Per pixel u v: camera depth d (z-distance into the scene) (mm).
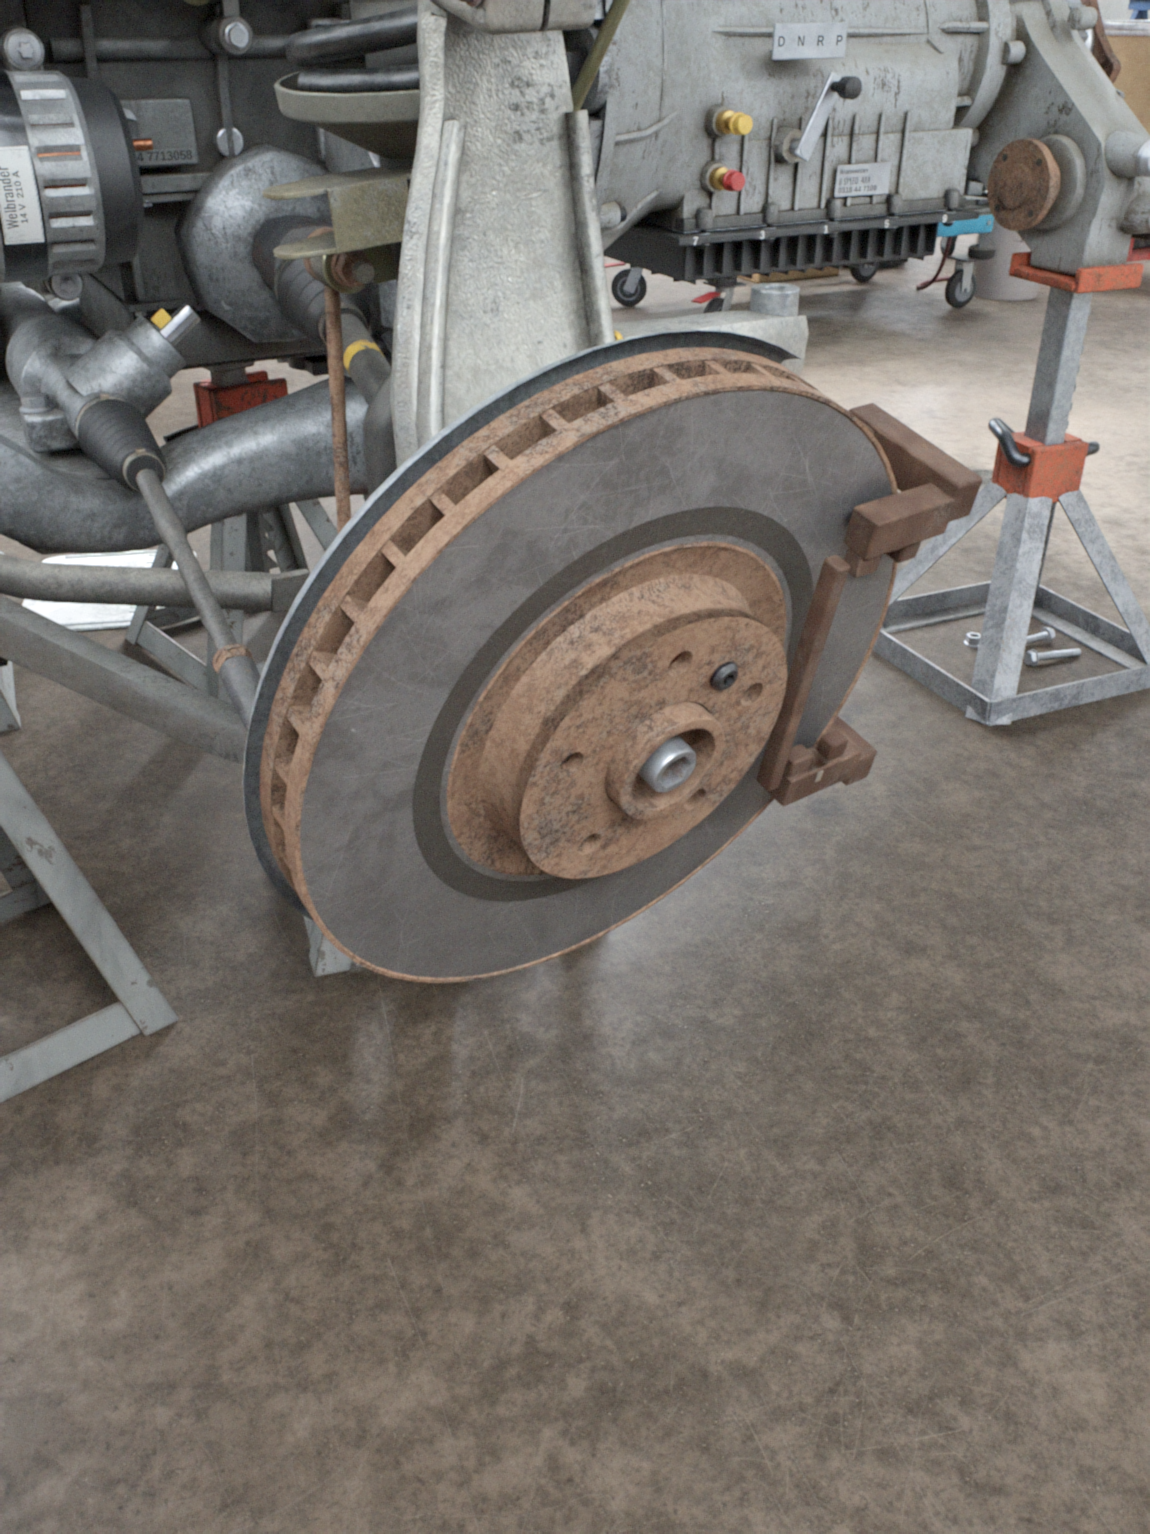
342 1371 848
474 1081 1072
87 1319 880
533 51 618
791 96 1313
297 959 1205
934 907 1276
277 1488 782
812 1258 924
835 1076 1078
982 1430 814
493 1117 1038
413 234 618
